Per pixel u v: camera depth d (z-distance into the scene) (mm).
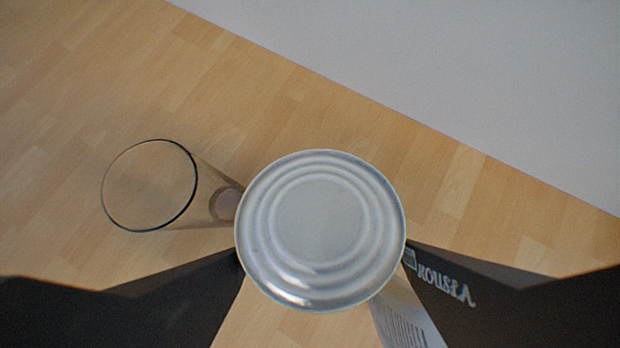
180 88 323
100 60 336
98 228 271
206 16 346
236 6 292
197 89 322
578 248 265
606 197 255
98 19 356
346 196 100
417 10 184
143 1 366
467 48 190
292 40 294
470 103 238
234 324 244
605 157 213
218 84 325
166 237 268
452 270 63
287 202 100
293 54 319
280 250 87
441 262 67
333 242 88
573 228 271
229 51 340
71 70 331
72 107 315
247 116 311
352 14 217
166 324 55
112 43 344
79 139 302
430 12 181
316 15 240
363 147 299
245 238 90
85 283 255
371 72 272
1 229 271
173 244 266
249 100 318
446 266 65
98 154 296
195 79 327
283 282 80
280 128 306
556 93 186
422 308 102
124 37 347
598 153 213
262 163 293
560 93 184
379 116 311
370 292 78
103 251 264
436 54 209
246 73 330
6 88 323
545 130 220
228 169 291
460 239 268
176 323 58
